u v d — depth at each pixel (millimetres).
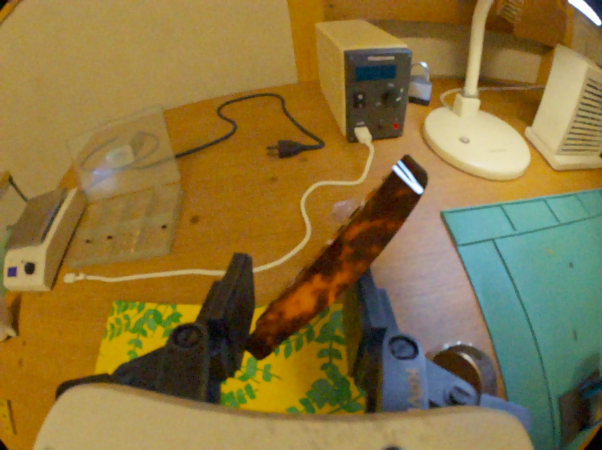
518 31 380
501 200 272
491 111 394
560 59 209
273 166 351
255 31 460
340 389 179
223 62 504
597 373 121
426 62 517
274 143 384
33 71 402
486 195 279
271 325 102
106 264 284
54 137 563
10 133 504
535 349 165
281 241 275
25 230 276
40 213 293
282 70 531
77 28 369
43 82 435
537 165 301
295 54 471
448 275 228
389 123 336
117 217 333
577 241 216
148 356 69
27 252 268
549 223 238
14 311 250
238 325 89
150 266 275
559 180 279
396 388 58
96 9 352
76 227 335
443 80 479
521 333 178
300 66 491
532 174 291
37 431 148
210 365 74
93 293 260
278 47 490
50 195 316
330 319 215
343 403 173
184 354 66
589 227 222
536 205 256
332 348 200
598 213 226
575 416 107
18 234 274
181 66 497
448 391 60
